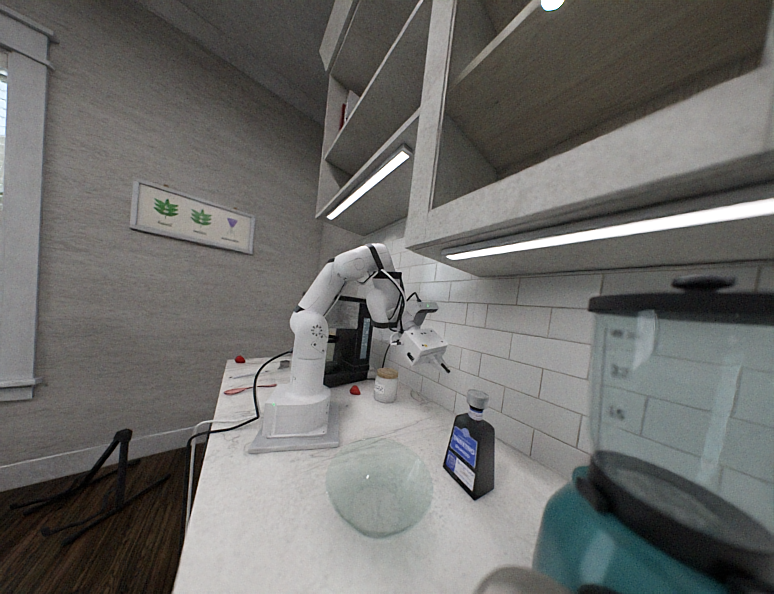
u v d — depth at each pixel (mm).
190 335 1443
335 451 422
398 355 883
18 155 985
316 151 1837
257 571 227
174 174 1318
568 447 419
